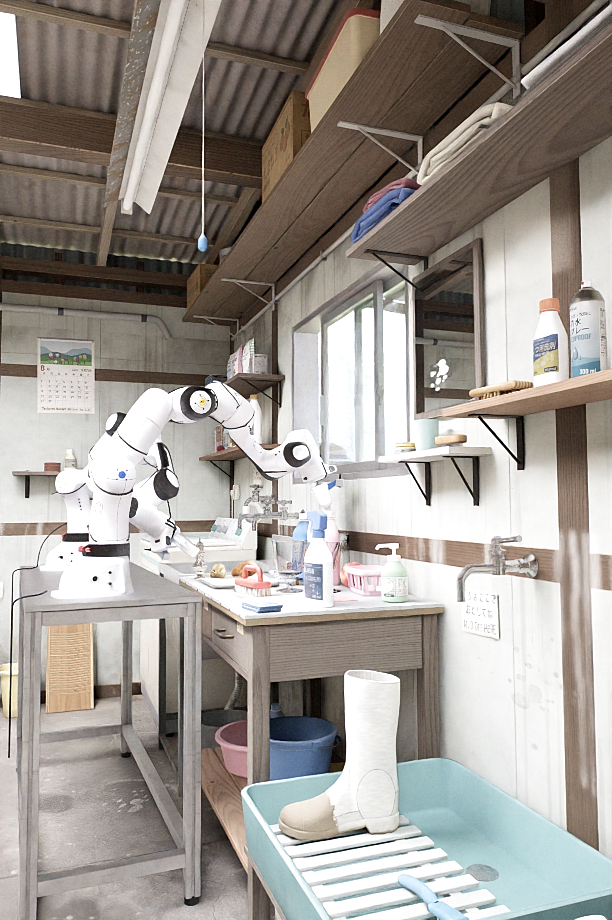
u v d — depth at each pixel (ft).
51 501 12.677
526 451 5.174
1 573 12.333
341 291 8.610
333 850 4.993
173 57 5.834
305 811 5.153
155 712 11.042
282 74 8.650
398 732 7.000
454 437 5.642
